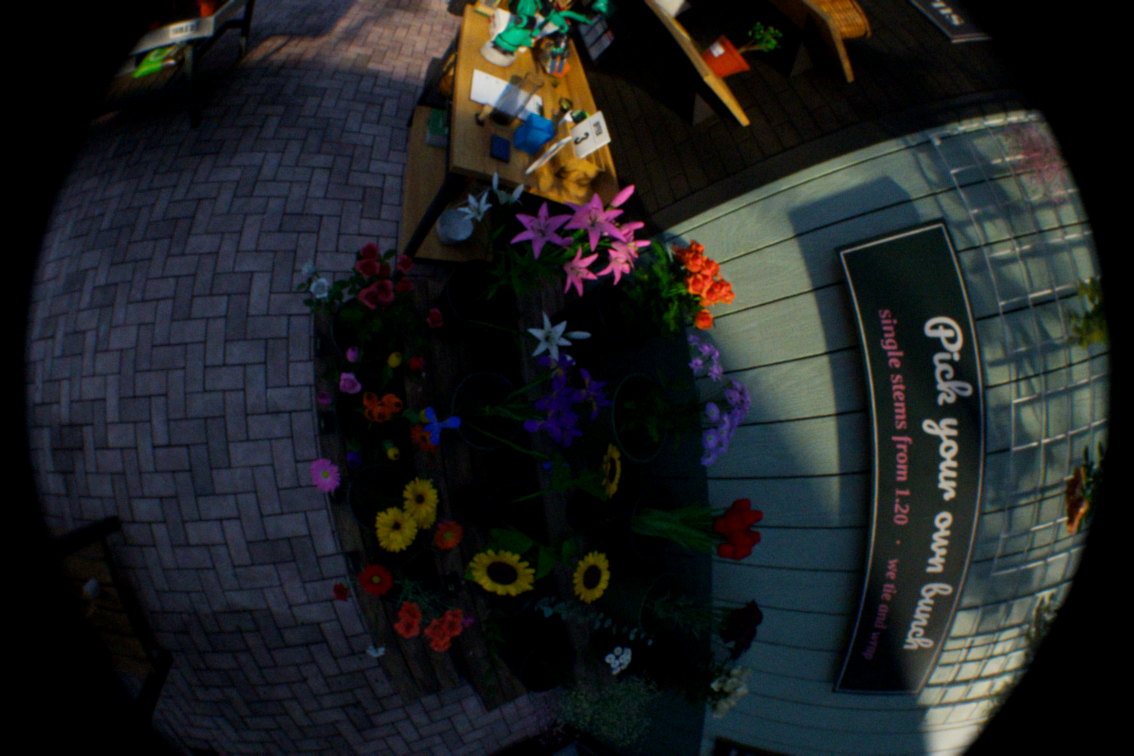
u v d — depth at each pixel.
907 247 0.413
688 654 0.758
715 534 0.668
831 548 0.591
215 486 0.794
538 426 0.583
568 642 0.873
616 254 0.640
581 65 1.126
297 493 1.043
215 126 0.734
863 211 0.503
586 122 0.907
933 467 0.389
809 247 0.627
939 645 0.247
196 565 0.626
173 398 0.706
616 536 0.814
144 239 0.553
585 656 0.944
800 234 0.645
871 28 0.262
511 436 0.967
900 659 0.325
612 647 0.885
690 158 0.835
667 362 0.974
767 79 0.584
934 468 0.387
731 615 0.598
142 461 0.542
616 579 0.890
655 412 0.831
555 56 0.817
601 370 1.180
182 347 0.754
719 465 0.853
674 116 0.845
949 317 0.357
